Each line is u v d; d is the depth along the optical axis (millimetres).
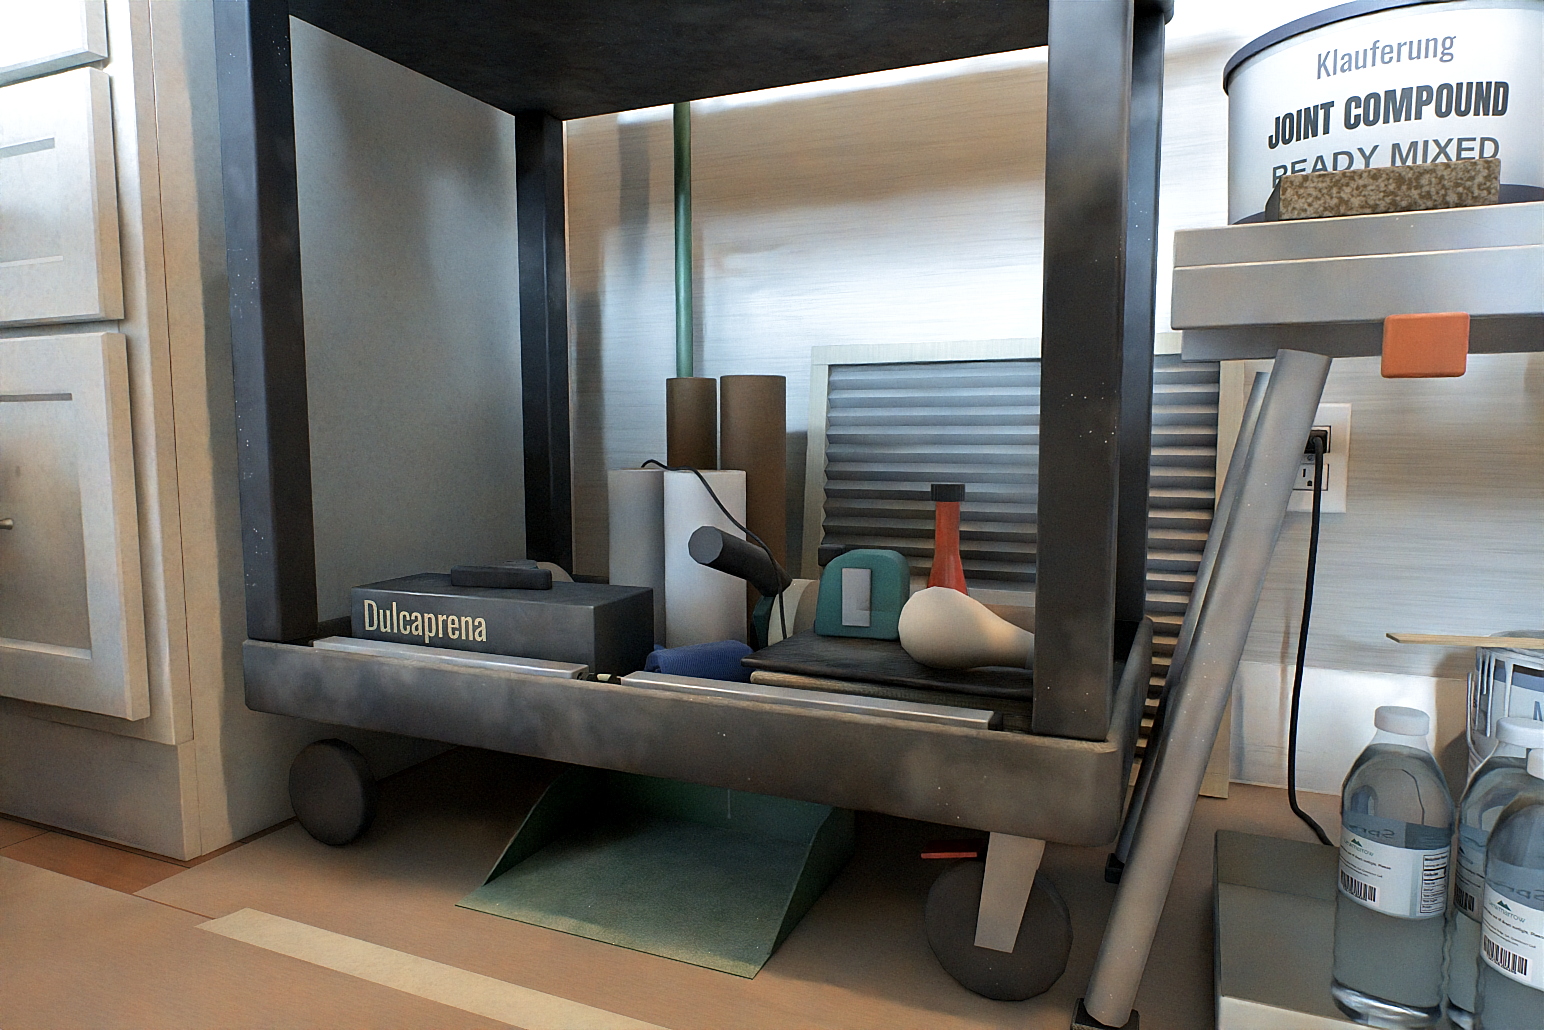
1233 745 1069
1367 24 568
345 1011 651
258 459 853
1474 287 484
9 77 862
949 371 1163
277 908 791
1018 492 1116
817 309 1235
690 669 797
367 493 1058
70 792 944
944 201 1159
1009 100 1118
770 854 883
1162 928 757
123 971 699
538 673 762
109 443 833
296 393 869
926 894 813
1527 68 553
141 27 818
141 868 869
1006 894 642
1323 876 794
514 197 1263
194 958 716
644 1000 663
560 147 1207
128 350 844
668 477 954
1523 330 710
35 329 895
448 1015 646
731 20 917
